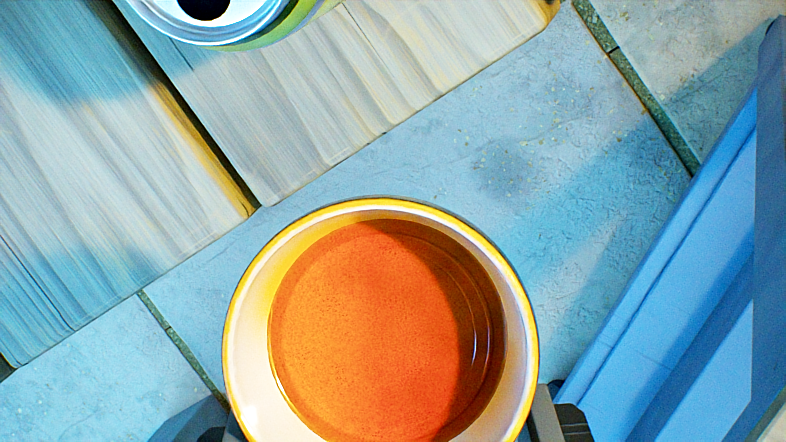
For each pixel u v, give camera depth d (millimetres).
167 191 489
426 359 278
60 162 499
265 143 469
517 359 267
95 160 494
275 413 273
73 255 513
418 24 436
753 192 1022
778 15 1087
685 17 1136
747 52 1131
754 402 513
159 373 1448
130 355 1451
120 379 1469
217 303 1390
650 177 1198
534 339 250
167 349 1433
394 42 440
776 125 807
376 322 279
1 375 550
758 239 674
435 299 277
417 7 433
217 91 467
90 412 1499
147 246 501
